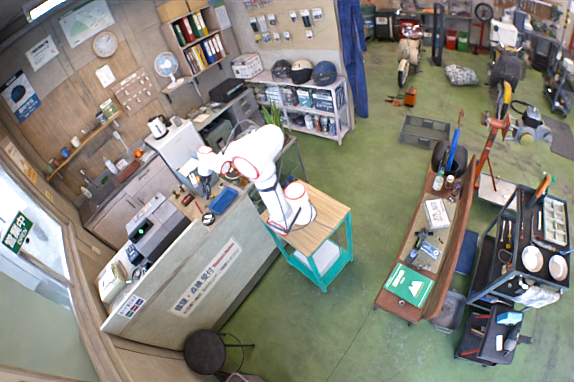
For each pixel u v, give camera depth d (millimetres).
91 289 997
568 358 604
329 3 1903
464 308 1228
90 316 797
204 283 1280
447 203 1482
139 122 2275
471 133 2476
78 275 1005
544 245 765
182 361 1125
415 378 1050
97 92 1785
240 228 1428
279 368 1306
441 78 3522
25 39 970
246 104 2962
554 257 691
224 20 2705
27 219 554
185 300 1178
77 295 871
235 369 1330
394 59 4374
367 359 1242
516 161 2007
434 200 1476
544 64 3011
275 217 1035
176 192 1507
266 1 2171
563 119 2177
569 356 609
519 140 1267
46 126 1418
